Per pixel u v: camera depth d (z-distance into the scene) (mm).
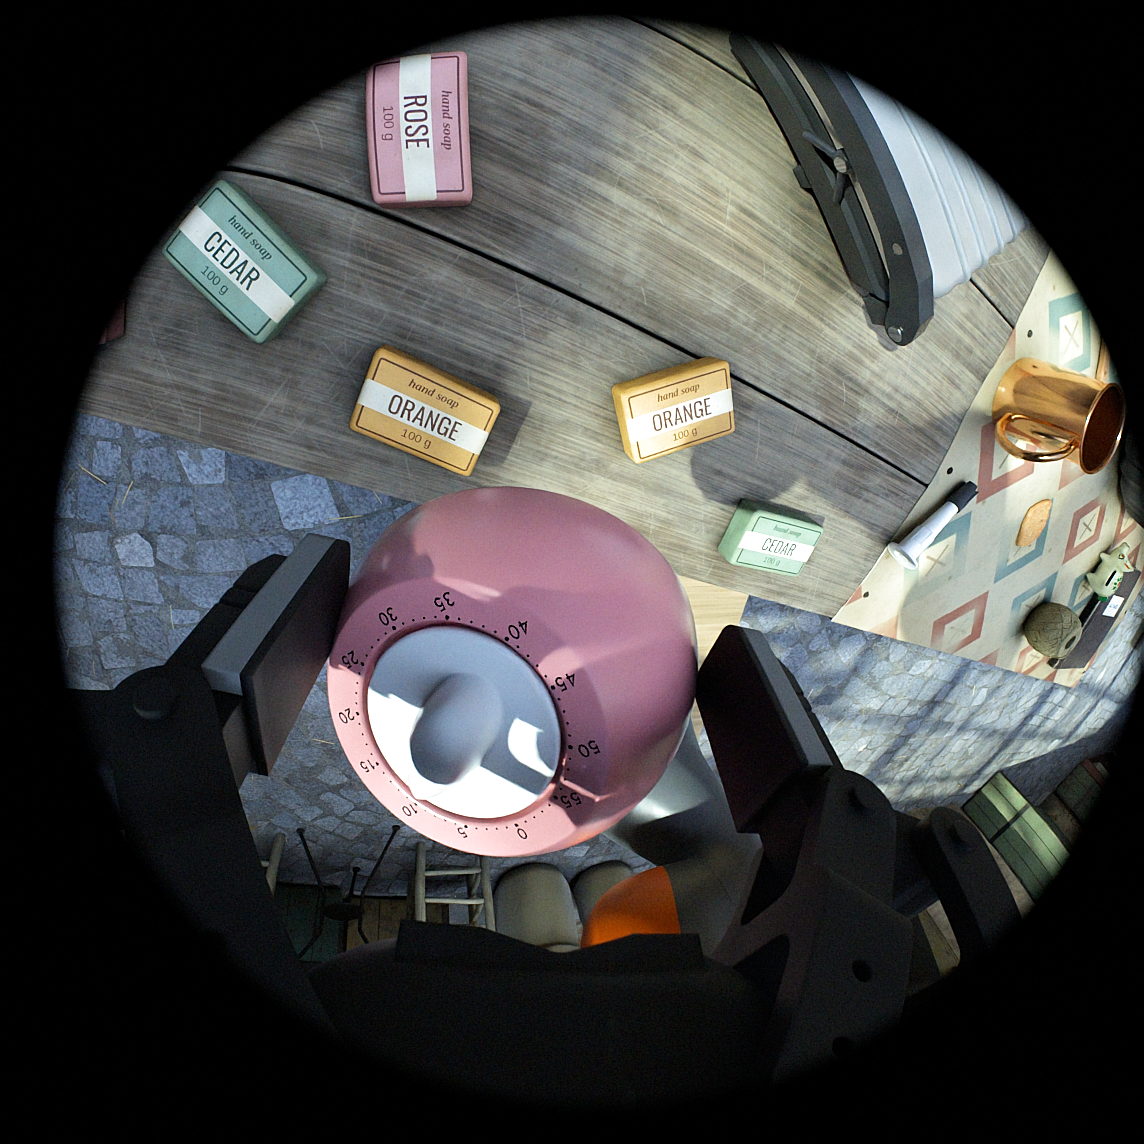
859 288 332
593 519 94
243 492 1000
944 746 2627
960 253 234
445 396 277
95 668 1090
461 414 285
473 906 1864
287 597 68
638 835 551
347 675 88
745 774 86
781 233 300
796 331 339
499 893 1974
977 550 523
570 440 339
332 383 281
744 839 497
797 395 366
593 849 2132
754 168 275
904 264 233
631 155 258
